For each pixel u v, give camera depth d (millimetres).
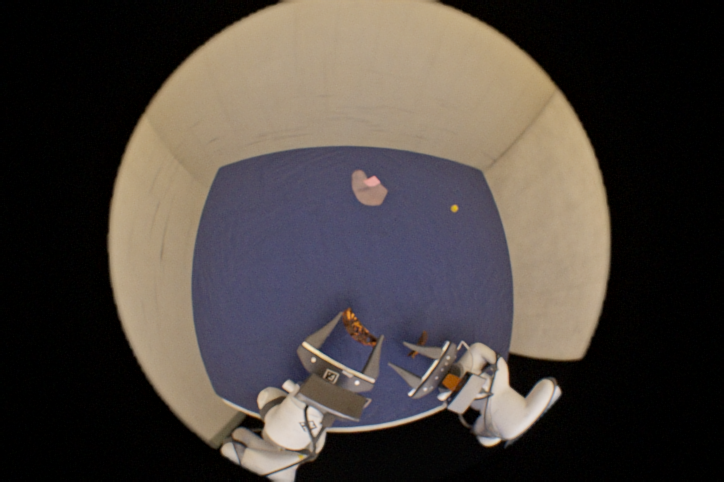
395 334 443
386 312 462
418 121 552
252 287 434
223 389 254
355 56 247
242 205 510
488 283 523
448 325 462
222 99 241
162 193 299
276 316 420
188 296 534
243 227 487
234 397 254
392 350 426
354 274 486
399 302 474
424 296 486
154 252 265
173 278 418
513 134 417
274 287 446
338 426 294
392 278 494
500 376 127
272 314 420
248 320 399
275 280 453
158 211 288
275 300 435
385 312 461
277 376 350
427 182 625
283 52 167
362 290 475
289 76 287
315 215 528
